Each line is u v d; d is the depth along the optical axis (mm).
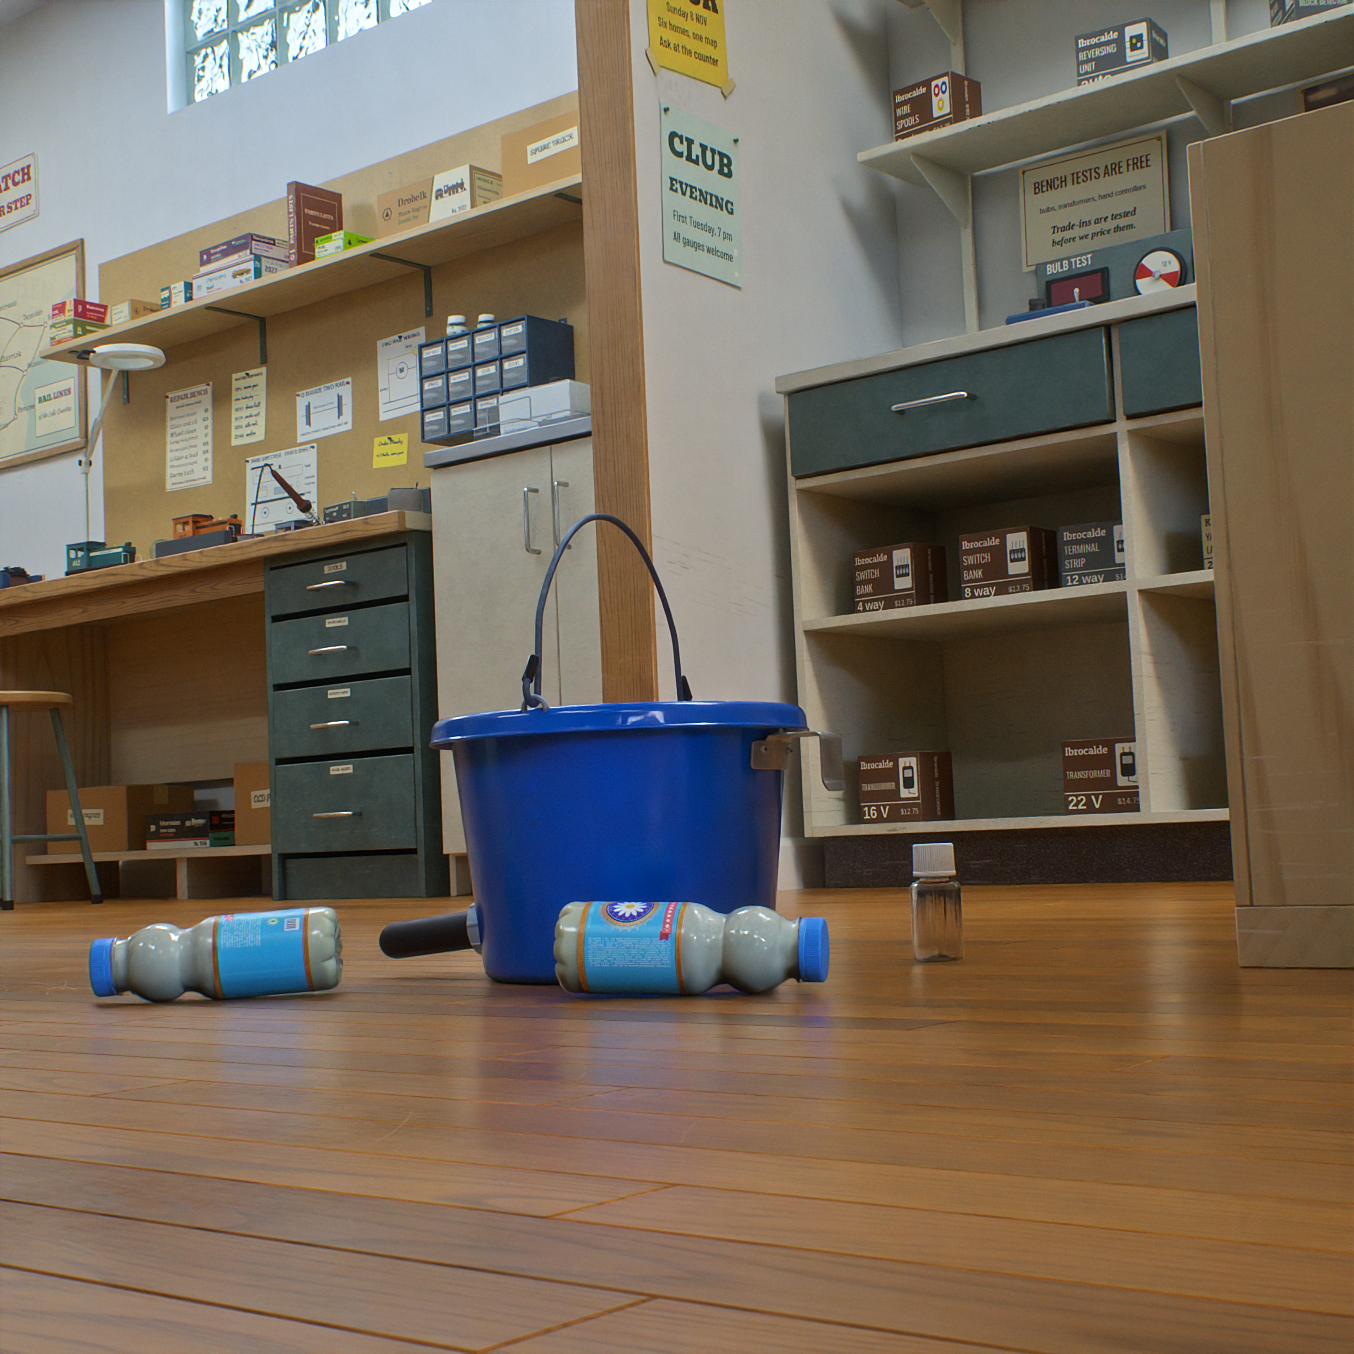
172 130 5566
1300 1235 494
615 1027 1109
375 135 5023
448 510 4083
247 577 4473
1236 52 3323
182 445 5441
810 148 3800
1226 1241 492
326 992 1479
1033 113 3567
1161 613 3185
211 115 5455
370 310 4970
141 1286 492
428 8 4913
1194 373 3058
